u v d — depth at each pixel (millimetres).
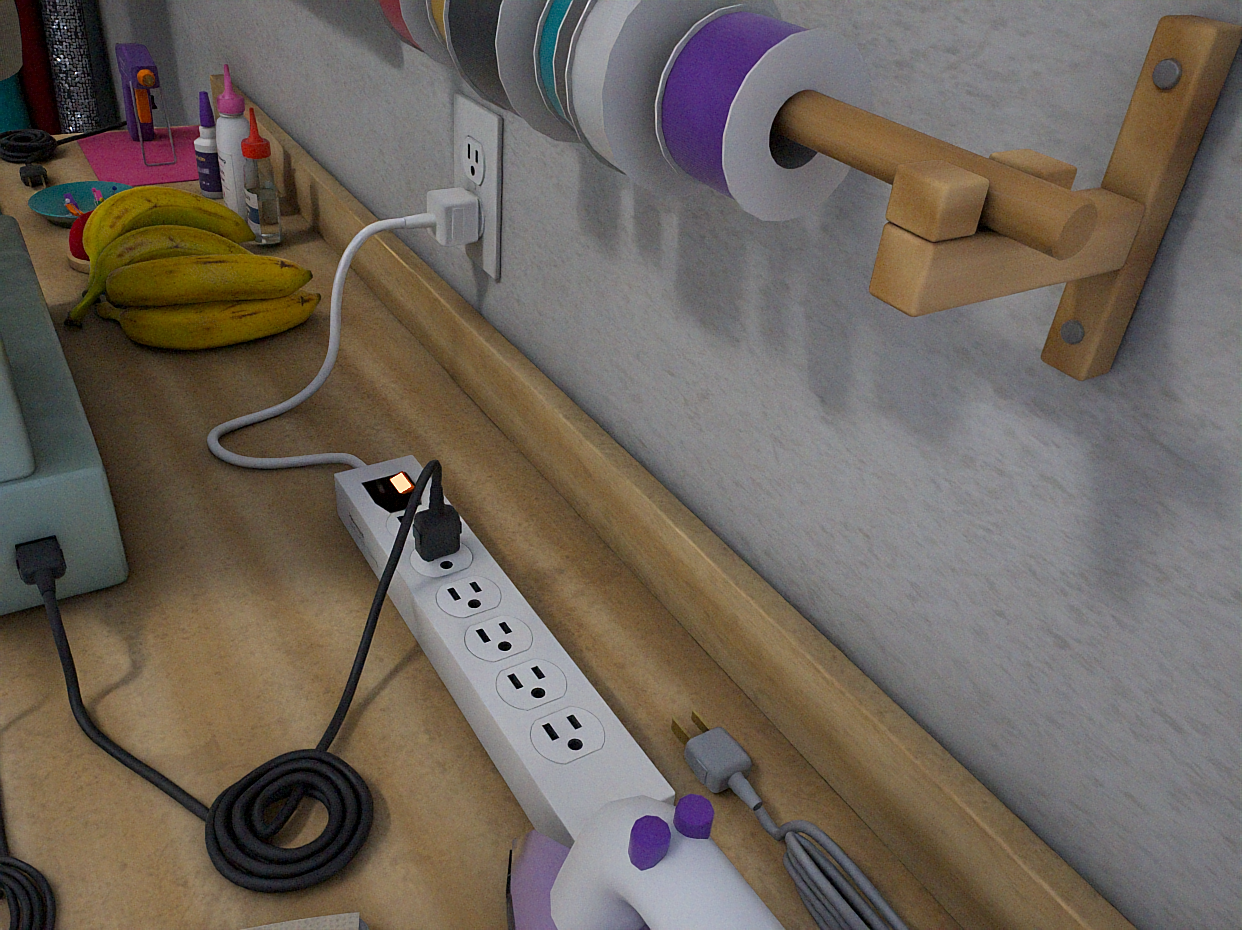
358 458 666
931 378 407
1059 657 385
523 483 688
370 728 501
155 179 1103
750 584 526
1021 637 399
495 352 716
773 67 298
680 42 320
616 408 631
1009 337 370
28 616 544
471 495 671
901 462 432
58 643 484
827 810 484
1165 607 342
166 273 760
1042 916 395
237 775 471
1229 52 277
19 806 447
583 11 343
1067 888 390
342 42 891
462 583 549
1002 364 376
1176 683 346
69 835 438
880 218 409
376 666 536
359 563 604
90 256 842
